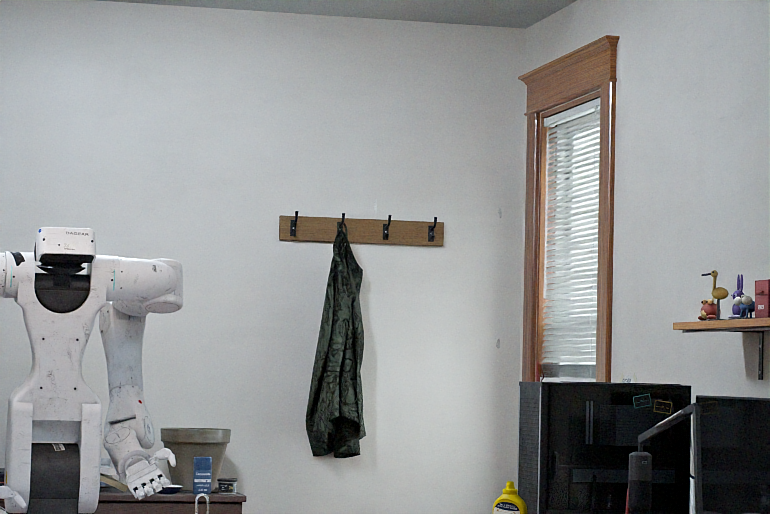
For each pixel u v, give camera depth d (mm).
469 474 7319
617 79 6448
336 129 7272
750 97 5394
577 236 6851
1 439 6934
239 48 7205
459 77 7392
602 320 6448
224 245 7153
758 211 5315
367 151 7295
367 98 7306
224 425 7118
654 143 6098
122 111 7094
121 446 4397
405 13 7209
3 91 7000
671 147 5957
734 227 5469
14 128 7002
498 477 7344
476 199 7382
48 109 7033
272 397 7164
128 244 7074
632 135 6291
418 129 7344
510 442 7362
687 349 5772
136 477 4321
